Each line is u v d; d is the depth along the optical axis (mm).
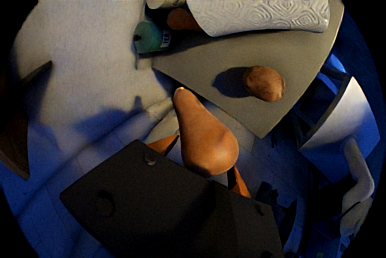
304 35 113
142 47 266
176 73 383
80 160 339
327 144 282
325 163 309
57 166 255
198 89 368
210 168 103
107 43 234
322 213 275
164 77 583
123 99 444
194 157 105
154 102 656
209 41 260
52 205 164
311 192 546
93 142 410
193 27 229
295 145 886
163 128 459
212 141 103
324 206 295
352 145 142
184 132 122
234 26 143
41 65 88
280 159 681
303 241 263
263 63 216
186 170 59
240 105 312
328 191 333
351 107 138
